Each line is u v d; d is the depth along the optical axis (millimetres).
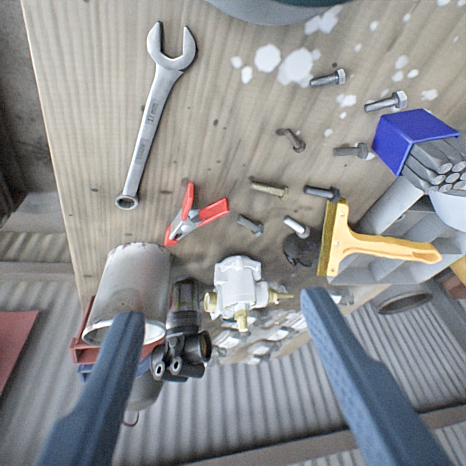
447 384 1628
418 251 324
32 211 1474
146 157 247
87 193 276
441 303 2015
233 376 1323
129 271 316
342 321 93
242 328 338
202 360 343
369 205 367
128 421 1095
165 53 191
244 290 362
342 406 78
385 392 69
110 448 68
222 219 341
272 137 260
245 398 1268
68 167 250
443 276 1625
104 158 249
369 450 64
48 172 1306
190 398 1208
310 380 1421
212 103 226
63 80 195
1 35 890
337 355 81
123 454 1023
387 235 425
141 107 219
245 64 207
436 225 381
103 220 309
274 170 293
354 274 473
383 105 239
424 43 216
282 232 383
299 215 360
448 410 1415
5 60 943
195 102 223
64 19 170
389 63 223
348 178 320
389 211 335
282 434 1213
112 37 181
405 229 422
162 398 1180
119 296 292
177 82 209
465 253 435
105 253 356
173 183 284
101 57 188
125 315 98
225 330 660
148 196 293
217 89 217
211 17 181
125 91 208
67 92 202
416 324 1891
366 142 283
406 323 1881
